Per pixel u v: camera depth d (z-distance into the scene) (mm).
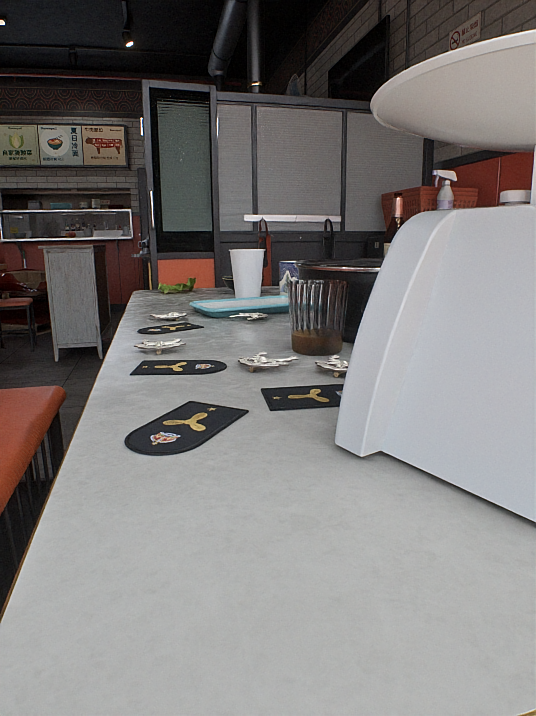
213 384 476
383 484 277
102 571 203
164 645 164
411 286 272
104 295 4076
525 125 228
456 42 2146
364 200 2326
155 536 228
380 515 245
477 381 257
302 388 456
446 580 196
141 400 429
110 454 318
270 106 2115
